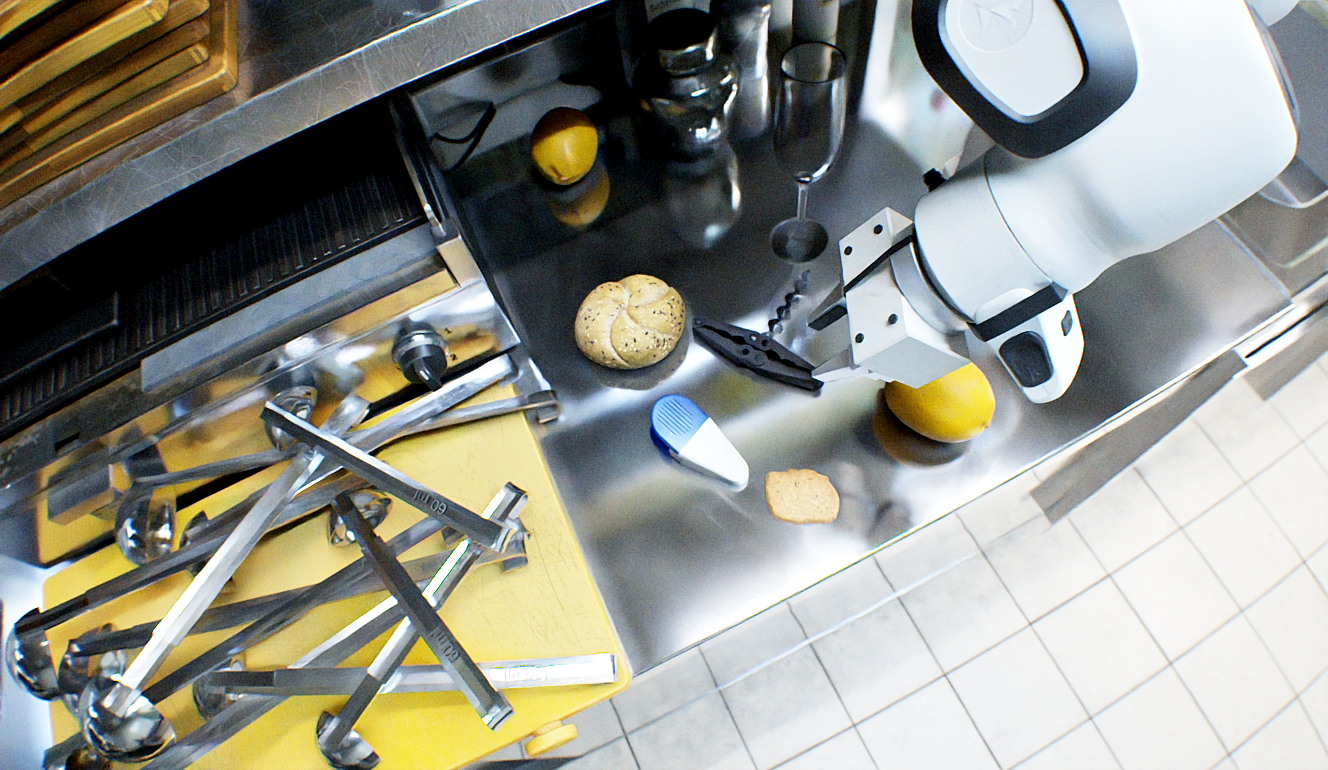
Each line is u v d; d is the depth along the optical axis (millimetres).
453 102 846
